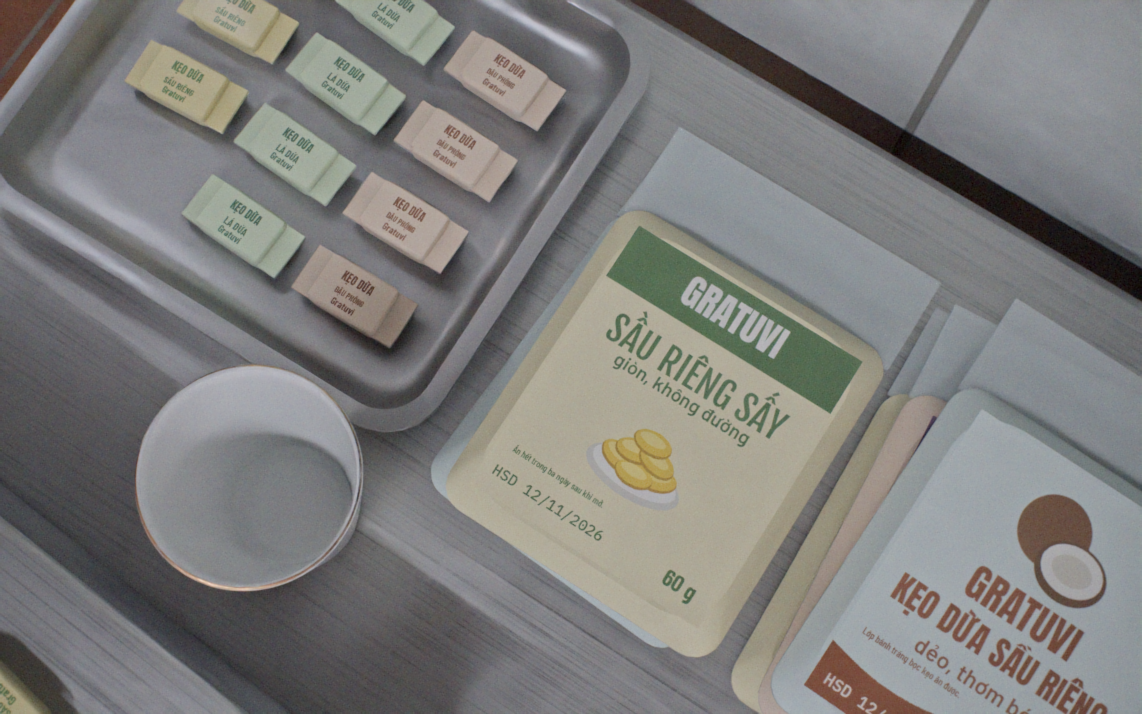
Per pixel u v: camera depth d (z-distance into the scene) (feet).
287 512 2.186
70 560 1.978
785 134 2.323
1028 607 1.934
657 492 2.049
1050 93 2.080
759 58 2.512
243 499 2.186
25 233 2.301
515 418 2.072
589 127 2.308
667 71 2.347
